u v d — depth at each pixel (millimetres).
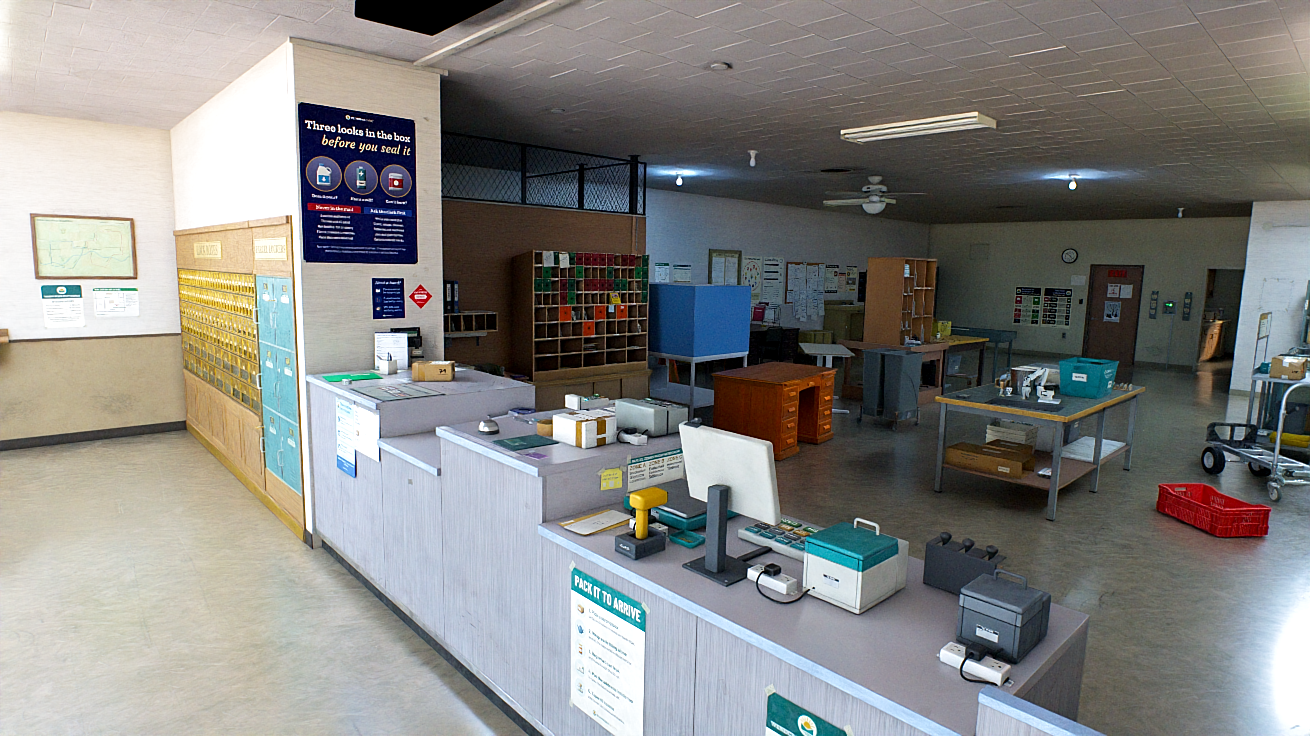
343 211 4262
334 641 3307
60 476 5629
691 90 4993
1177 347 14152
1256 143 6224
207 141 5708
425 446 3336
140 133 6745
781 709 1709
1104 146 6639
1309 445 6877
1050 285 15825
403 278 4565
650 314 8437
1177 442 7766
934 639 1716
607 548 2232
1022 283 16263
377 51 4208
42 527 4562
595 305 7312
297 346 4286
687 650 1944
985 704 1322
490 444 2694
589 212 7605
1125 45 3740
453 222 6554
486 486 2712
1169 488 5433
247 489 5453
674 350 8206
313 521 4346
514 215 6984
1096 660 3286
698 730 1935
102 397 6774
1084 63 4085
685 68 4442
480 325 6659
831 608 1866
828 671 1580
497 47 4091
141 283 6889
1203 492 5448
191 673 3008
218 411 6079
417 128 4516
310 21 3689
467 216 6643
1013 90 4740
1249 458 6117
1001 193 10698
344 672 3058
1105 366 5748
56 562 4048
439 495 3023
